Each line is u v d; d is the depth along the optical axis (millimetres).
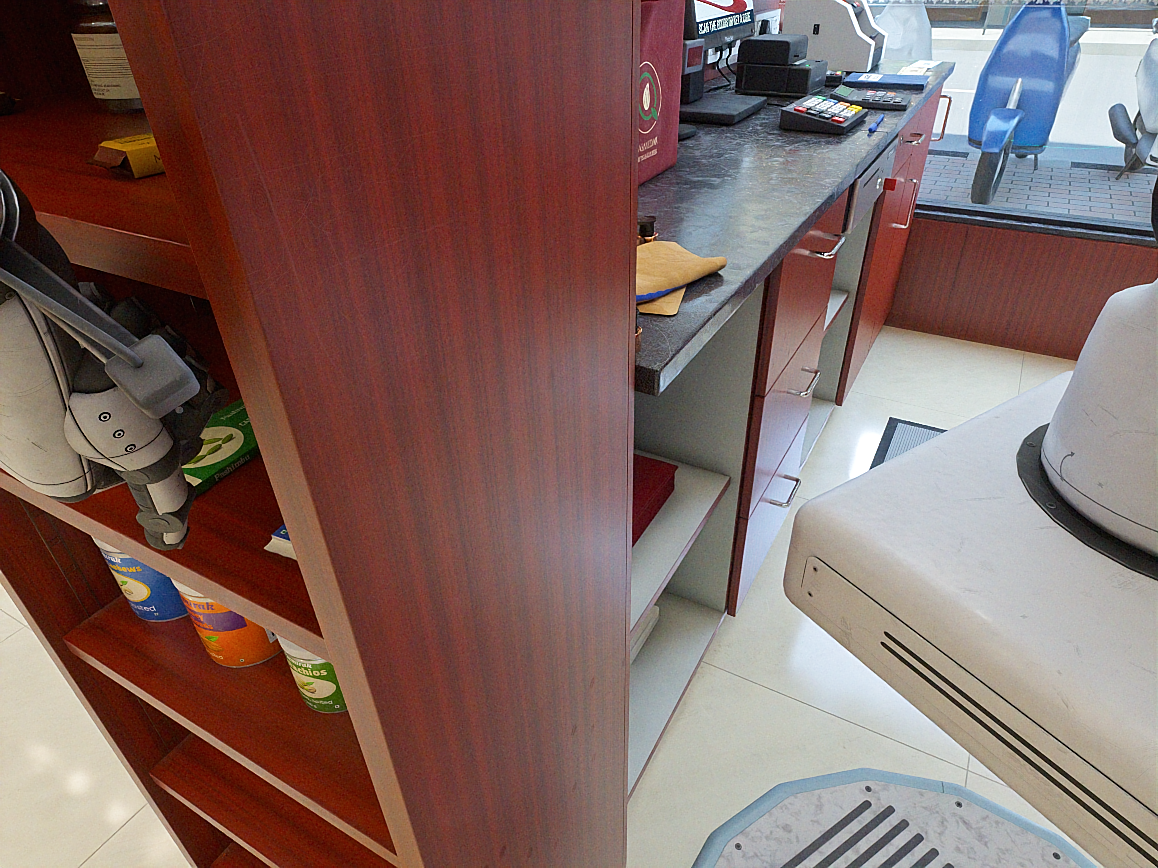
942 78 2032
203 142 253
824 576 404
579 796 840
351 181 314
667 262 839
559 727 721
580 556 653
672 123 1198
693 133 1447
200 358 420
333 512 358
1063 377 521
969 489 417
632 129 528
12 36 630
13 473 345
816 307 1371
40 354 285
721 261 839
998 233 2417
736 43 2046
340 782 657
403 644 442
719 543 1377
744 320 1116
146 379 211
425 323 382
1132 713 295
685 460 1315
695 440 1280
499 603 538
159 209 356
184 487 398
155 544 422
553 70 423
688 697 1419
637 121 531
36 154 463
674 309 766
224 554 516
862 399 2321
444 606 472
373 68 309
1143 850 292
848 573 389
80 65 680
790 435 1487
